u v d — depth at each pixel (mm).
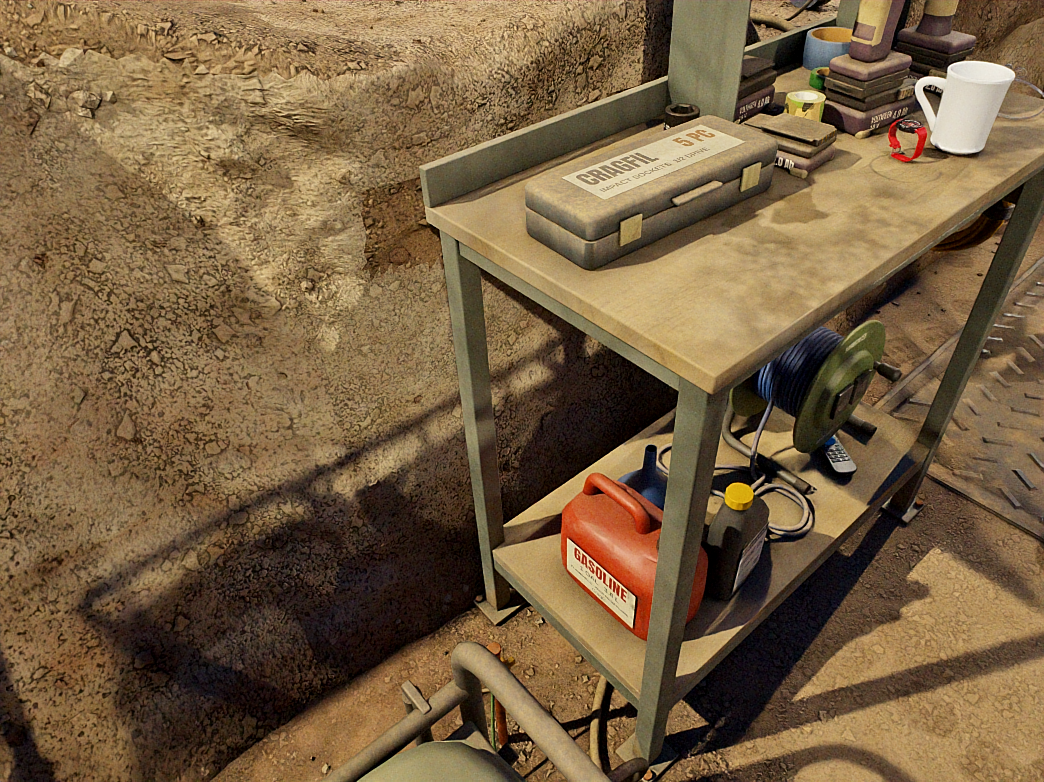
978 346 1309
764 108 1098
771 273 773
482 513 1278
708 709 1306
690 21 1001
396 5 1139
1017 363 1966
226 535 1250
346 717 1322
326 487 1265
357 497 1285
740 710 1302
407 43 980
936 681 1326
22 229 1026
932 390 1899
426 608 1432
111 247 1081
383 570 1372
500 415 1431
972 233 1307
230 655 1287
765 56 1201
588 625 1214
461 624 1455
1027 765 1212
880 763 1225
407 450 1317
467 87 992
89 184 1014
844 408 1367
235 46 878
